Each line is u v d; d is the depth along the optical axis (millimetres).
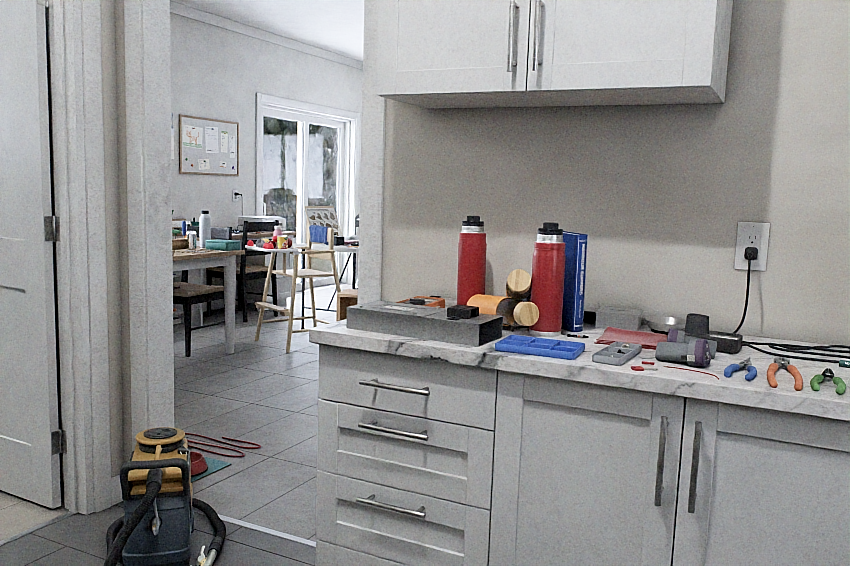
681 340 1554
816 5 1691
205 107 6879
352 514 1766
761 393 1306
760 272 1800
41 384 2710
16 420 2823
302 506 2872
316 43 8008
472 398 1585
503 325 1777
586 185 1965
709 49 1525
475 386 1579
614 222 1943
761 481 1353
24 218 2661
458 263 1996
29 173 2622
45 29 2556
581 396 1478
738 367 1443
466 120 2097
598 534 1501
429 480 1653
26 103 2592
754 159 1780
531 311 1694
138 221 2684
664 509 1427
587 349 1602
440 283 2185
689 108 1833
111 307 2751
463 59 1774
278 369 4978
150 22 2620
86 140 2582
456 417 1606
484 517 1601
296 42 7920
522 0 1687
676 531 1421
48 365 2683
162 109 2704
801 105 1725
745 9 1756
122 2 2628
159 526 2254
